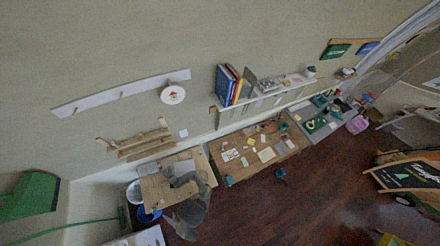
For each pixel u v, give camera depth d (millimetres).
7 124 386
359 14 684
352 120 2342
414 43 1920
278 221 1561
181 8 375
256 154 1326
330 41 796
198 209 577
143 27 375
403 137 2351
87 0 256
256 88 828
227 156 1302
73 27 282
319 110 1528
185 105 784
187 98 742
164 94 593
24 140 458
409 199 1535
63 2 242
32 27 251
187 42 481
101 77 437
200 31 465
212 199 1709
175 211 1598
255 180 1873
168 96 613
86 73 397
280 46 688
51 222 647
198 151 1307
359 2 601
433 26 1458
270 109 1405
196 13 405
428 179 1374
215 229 1503
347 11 624
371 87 2675
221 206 1663
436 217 1532
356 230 1434
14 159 512
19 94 334
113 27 334
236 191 1779
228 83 574
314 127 1349
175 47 478
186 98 738
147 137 807
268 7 472
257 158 1302
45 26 257
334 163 2040
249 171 1226
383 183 1666
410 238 1412
